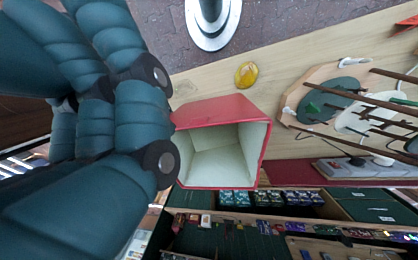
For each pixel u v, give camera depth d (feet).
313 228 3.665
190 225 5.492
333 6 2.261
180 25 2.760
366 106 0.686
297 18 2.432
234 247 4.434
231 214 4.156
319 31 0.844
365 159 1.352
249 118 0.507
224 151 1.535
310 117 1.150
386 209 3.246
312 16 2.385
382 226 3.028
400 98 0.659
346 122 0.801
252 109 0.618
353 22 0.793
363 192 3.816
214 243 4.685
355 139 1.426
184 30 2.811
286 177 1.558
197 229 4.825
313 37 0.869
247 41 2.791
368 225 3.105
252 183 0.977
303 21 2.449
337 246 3.773
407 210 3.202
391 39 0.823
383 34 0.812
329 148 1.579
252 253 4.175
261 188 4.922
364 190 3.858
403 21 0.751
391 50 0.860
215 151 1.587
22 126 0.387
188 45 3.004
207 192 5.232
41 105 0.433
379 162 1.251
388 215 3.205
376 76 0.882
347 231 3.594
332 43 0.877
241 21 2.575
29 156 9.551
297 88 1.015
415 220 3.006
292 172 1.602
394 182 1.212
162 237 4.839
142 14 2.720
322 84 0.941
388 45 0.845
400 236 3.107
